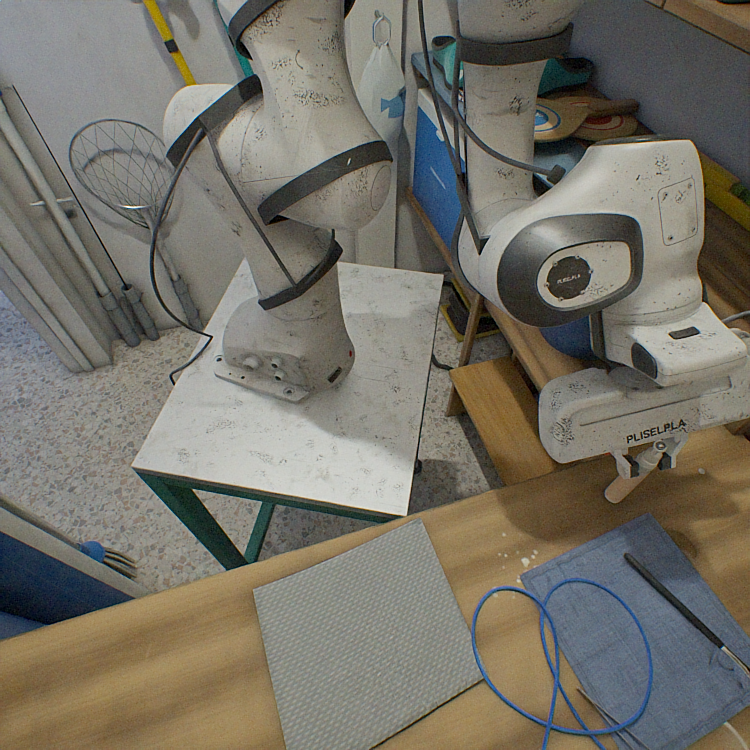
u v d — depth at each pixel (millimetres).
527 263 352
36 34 1099
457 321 1853
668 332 379
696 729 433
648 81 1083
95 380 1732
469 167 444
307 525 1413
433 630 478
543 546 532
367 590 500
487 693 450
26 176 1319
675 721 436
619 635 478
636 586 506
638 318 391
